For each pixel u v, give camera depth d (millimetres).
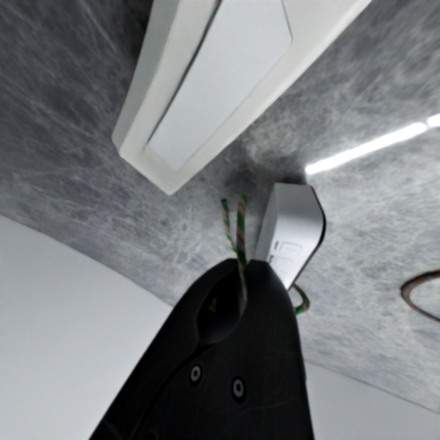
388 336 294
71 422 372
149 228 275
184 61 59
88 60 136
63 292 383
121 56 127
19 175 256
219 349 67
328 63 103
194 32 54
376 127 117
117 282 461
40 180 253
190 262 323
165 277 411
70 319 383
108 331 427
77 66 141
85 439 384
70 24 127
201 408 55
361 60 101
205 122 68
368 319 279
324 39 50
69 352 376
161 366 66
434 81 103
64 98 160
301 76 108
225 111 63
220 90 59
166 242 293
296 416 52
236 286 124
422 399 406
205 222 227
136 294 493
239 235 127
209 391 58
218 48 53
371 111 113
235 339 69
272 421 51
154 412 57
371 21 95
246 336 70
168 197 211
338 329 334
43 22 131
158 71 62
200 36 54
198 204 206
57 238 386
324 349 423
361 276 218
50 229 361
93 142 183
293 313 77
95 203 262
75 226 330
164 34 57
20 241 360
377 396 454
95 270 430
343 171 138
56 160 217
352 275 221
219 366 62
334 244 193
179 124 70
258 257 190
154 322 518
